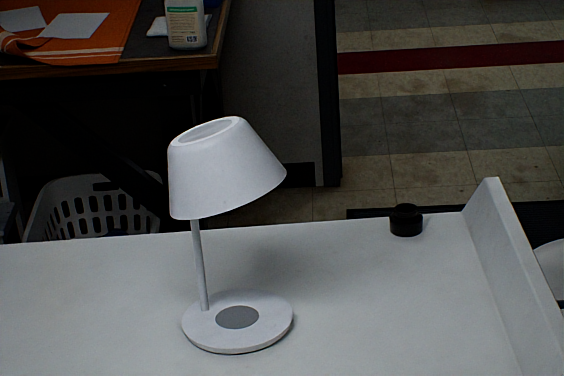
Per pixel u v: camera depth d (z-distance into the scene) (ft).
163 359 6.126
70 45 10.154
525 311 5.996
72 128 10.362
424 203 13.516
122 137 13.896
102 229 12.970
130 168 10.528
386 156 14.761
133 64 9.741
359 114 16.067
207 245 7.223
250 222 13.389
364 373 5.887
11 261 7.213
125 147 13.955
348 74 17.503
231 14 13.160
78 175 12.778
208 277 6.867
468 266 6.773
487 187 7.113
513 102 16.072
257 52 13.359
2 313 6.660
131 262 7.095
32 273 7.057
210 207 5.694
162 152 13.972
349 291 6.613
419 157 14.665
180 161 5.752
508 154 14.562
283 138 13.846
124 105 13.705
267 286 6.726
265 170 5.778
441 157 14.619
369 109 16.205
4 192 12.392
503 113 15.748
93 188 14.205
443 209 13.296
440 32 18.950
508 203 6.887
